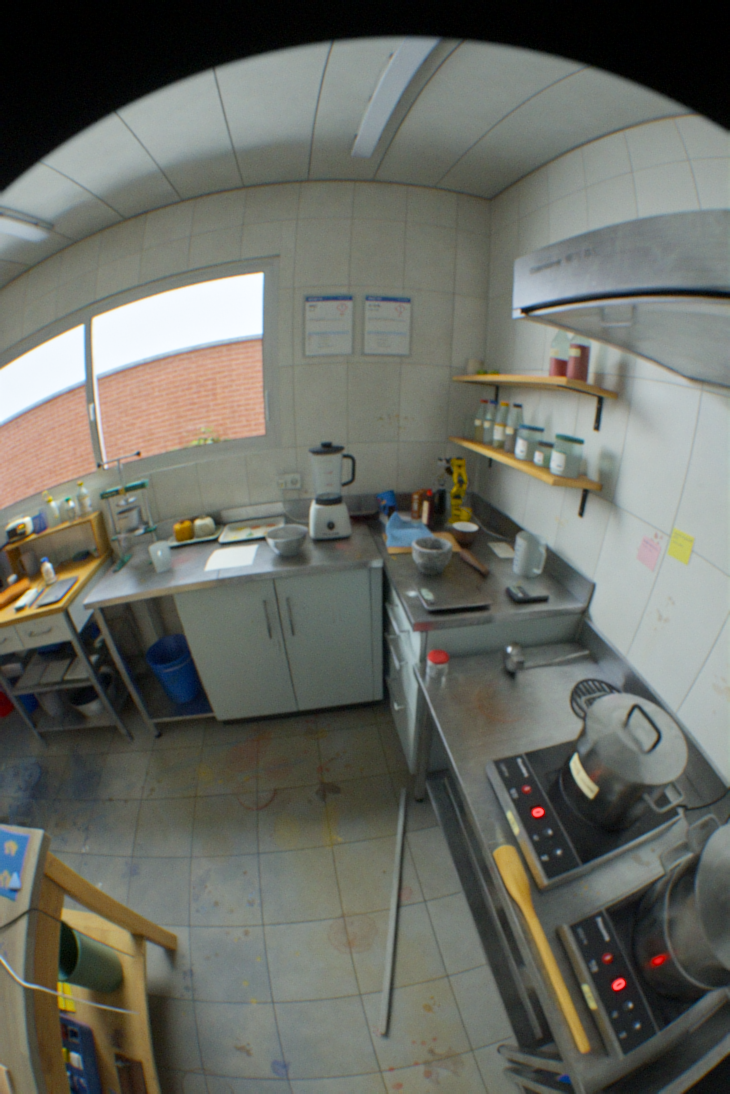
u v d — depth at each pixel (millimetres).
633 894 524
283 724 1861
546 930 546
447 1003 893
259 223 838
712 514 659
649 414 756
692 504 712
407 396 1577
